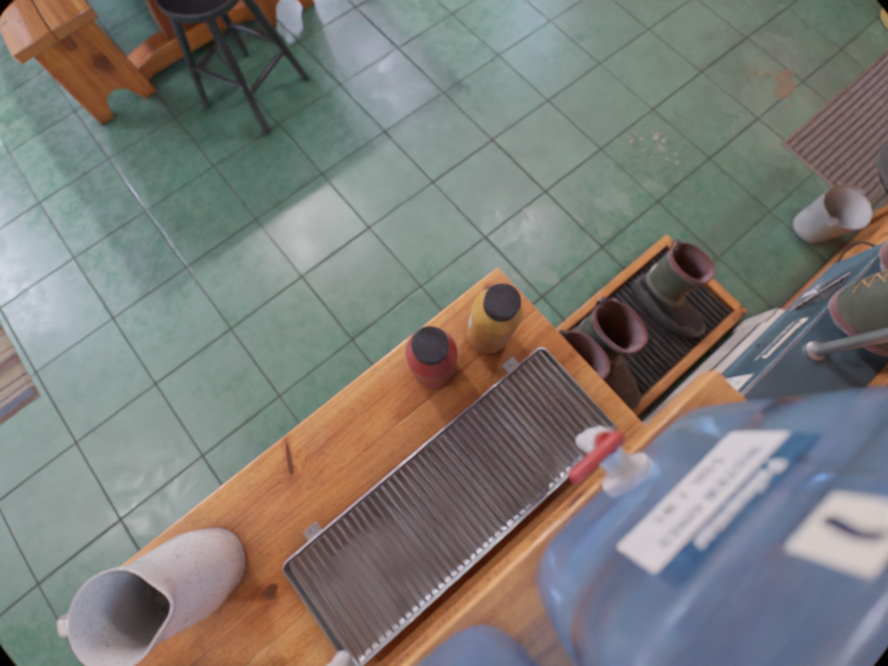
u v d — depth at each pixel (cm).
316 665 60.0
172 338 146.1
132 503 132.4
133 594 53.9
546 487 65.8
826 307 80.9
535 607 37.4
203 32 173.5
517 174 162.9
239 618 61.5
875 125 169.4
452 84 173.8
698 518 24.1
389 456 67.4
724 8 185.1
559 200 160.0
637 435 43.4
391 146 166.0
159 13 159.4
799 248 155.2
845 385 76.8
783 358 78.1
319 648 60.5
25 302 149.4
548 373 68.6
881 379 75.5
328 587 60.6
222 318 148.1
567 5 185.1
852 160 164.9
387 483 66.0
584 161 164.6
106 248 154.8
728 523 21.9
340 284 151.2
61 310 148.7
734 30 181.8
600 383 70.4
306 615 61.6
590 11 184.2
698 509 24.9
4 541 129.2
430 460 66.9
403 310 148.8
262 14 144.2
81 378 142.5
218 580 54.9
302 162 164.2
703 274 121.7
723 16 183.9
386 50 178.4
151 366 143.6
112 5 185.6
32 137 167.7
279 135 167.4
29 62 177.7
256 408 140.0
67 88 150.8
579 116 169.9
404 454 67.5
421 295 150.2
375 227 157.0
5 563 127.5
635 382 130.4
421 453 67.1
